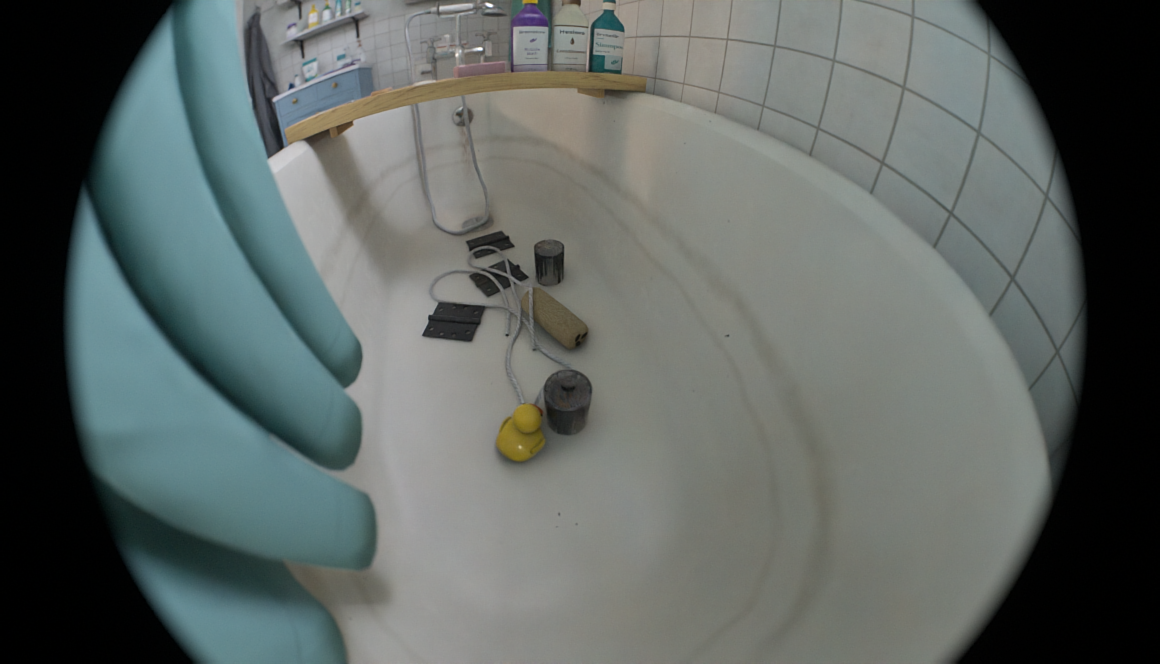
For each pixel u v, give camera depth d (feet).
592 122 2.221
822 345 0.828
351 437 0.635
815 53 0.747
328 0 2.517
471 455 1.462
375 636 0.445
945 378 0.355
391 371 1.748
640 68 1.961
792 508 0.778
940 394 0.362
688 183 1.453
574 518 1.266
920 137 0.496
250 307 0.345
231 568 0.193
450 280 2.433
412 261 2.588
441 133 2.936
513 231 2.988
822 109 0.873
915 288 0.472
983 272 0.387
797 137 1.066
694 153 1.349
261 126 3.546
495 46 5.184
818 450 0.771
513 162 3.313
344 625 0.394
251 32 1.805
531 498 1.328
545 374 1.849
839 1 0.461
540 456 1.489
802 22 0.701
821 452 0.756
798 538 0.674
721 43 1.196
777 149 0.924
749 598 0.647
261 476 0.253
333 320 0.715
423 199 3.072
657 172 1.675
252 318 0.349
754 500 0.981
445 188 3.246
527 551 1.137
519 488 1.360
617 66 1.730
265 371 0.373
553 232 2.961
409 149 2.736
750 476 1.068
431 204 3.003
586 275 2.499
